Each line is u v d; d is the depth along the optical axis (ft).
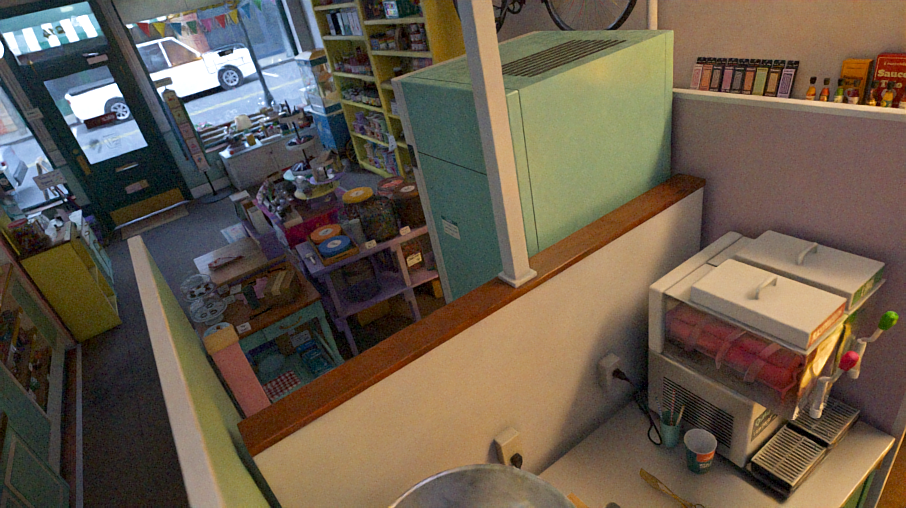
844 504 4.872
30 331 13.102
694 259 5.409
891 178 4.327
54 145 21.211
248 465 3.999
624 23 10.676
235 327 9.745
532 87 4.518
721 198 5.752
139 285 4.162
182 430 2.616
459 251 6.505
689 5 9.398
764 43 8.636
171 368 3.095
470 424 4.928
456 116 5.180
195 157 23.180
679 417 5.402
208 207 23.493
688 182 5.729
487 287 4.765
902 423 5.158
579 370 5.650
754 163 5.261
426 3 14.055
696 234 6.052
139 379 13.220
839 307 4.205
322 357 11.176
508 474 4.304
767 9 8.373
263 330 9.740
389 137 19.675
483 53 3.695
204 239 20.345
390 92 18.792
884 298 4.788
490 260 5.925
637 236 5.404
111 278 17.279
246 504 2.855
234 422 4.736
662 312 5.220
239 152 23.981
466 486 4.456
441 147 5.714
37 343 13.418
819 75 8.173
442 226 6.598
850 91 7.781
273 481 3.871
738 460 5.202
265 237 11.369
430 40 14.522
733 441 5.144
